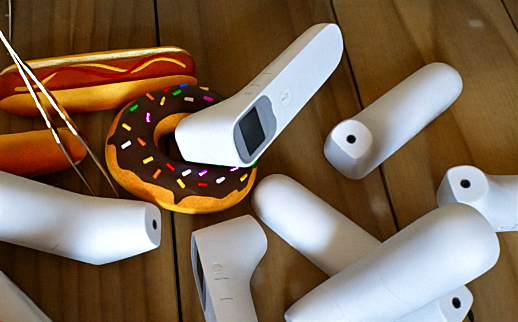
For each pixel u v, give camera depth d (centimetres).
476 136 47.7
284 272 40.8
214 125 37.9
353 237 39.7
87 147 39.8
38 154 40.1
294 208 41.0
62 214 36.4
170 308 39.1
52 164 40.6
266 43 51.7
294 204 41.1
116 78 45.5
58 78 44.9
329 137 42.9
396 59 51.6
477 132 47.9
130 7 53.1
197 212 40.6
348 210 43.6
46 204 36.0
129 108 42.1
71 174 43.9
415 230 31.0
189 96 43.3
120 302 39.1
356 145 41.7
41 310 38.0
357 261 35.8
